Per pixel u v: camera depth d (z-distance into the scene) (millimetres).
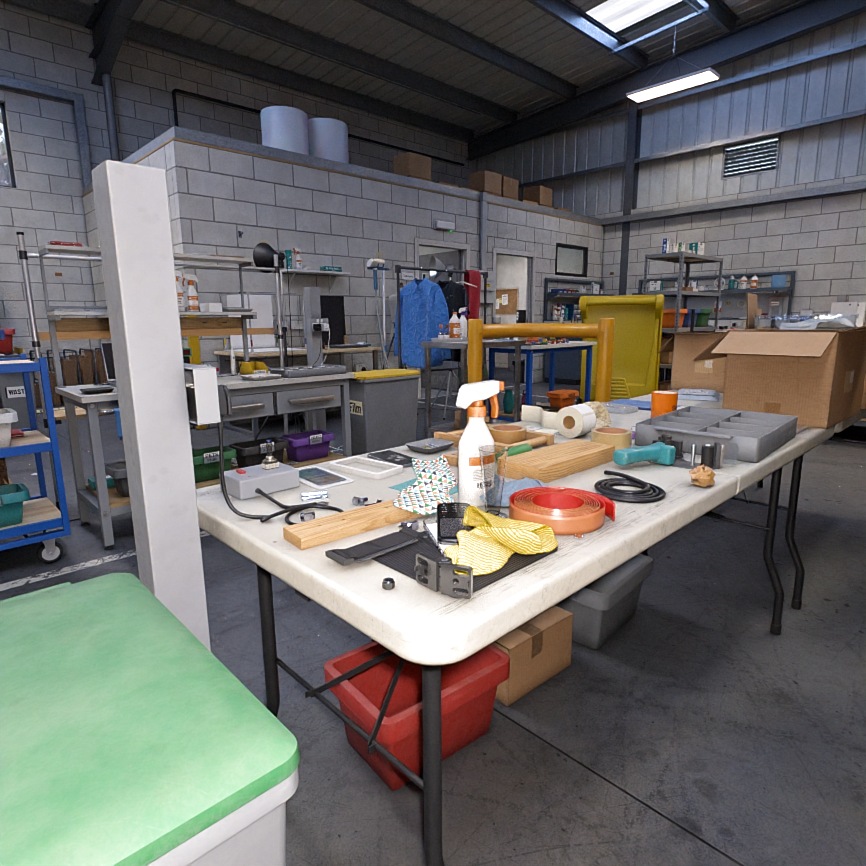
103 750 475
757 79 8430
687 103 9173
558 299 9538
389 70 9062
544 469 1173
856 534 2833
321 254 6366
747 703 1605
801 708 1582
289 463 3426
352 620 709
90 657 607
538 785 1329
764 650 1858
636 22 8416
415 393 3957
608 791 1311
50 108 7129
